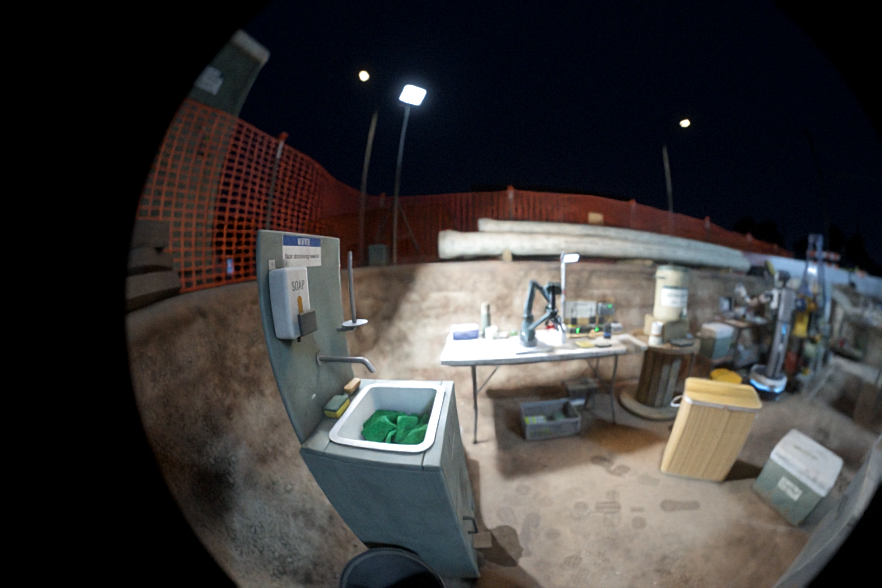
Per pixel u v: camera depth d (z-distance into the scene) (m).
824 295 1.703
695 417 1.132
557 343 1.863
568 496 1.198
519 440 1.776
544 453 1.619
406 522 0.493
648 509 0.988
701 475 1.092
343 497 0.447
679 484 1.114
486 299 2.689
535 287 1.687
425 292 2.587
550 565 0.724
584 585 0.582
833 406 0.993
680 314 1.847
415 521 0.496
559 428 1.798
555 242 3.041
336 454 0.425
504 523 1.004
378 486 0.455
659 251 3.313
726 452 0.996
